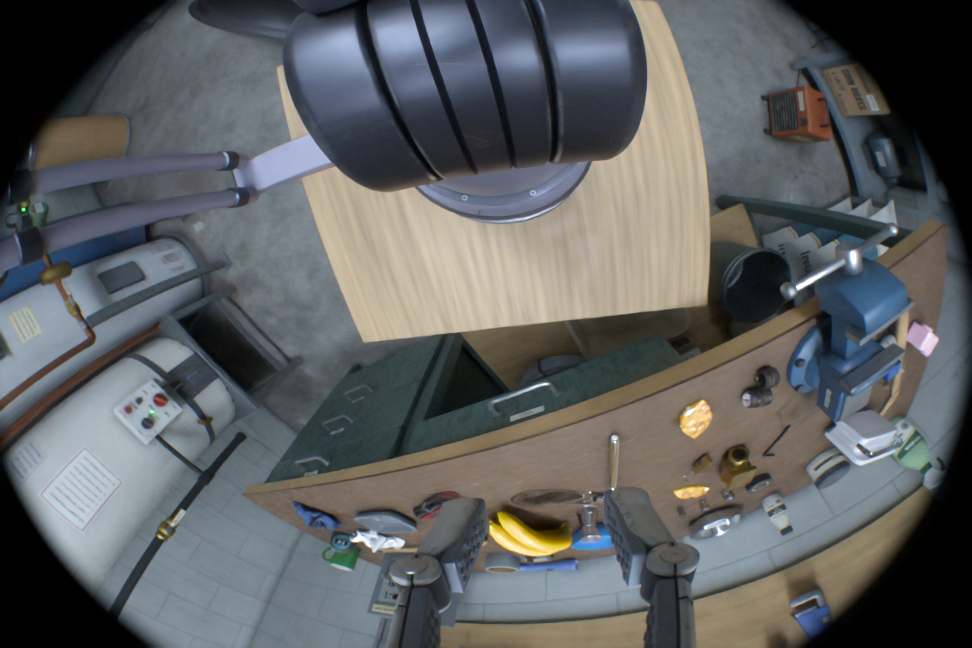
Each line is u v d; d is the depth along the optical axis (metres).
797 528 0.430
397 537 0.702
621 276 0.456
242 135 0.948
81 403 0.554
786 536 0.434
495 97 0.063
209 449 1.311
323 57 0.051
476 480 0.496
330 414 1.012
